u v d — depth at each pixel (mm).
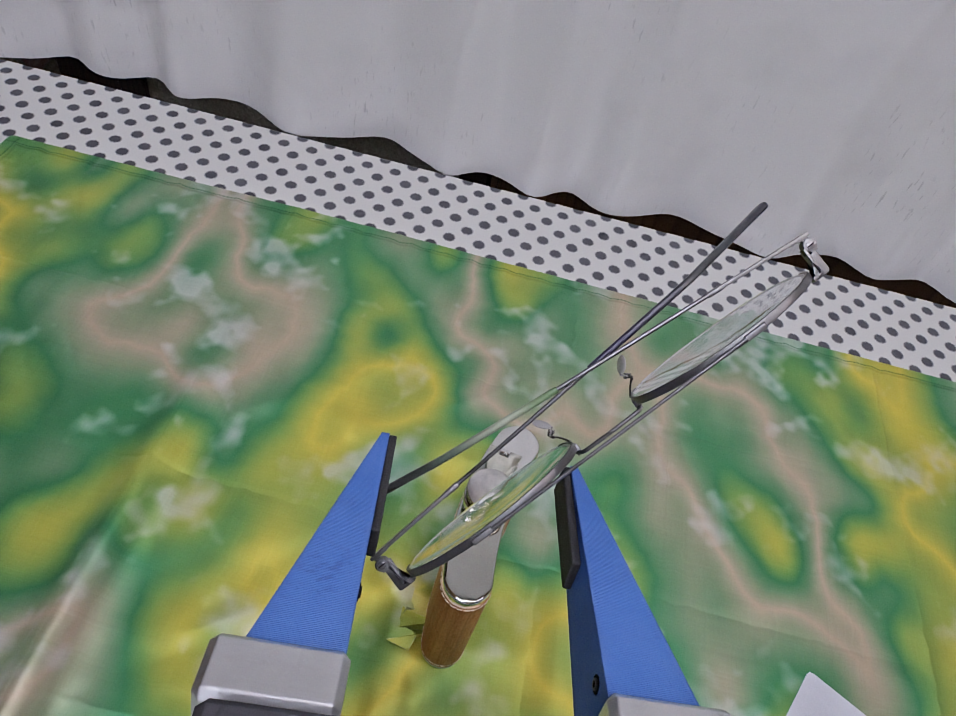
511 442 360
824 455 511
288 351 493
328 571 143
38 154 573
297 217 574
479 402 492
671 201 642
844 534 473
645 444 492
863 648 426
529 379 511
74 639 359
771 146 572
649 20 516
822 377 557
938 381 575
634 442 492
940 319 623
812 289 621
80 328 478
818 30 503
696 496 473
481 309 545
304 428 458
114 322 485
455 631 333
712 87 552
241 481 429
